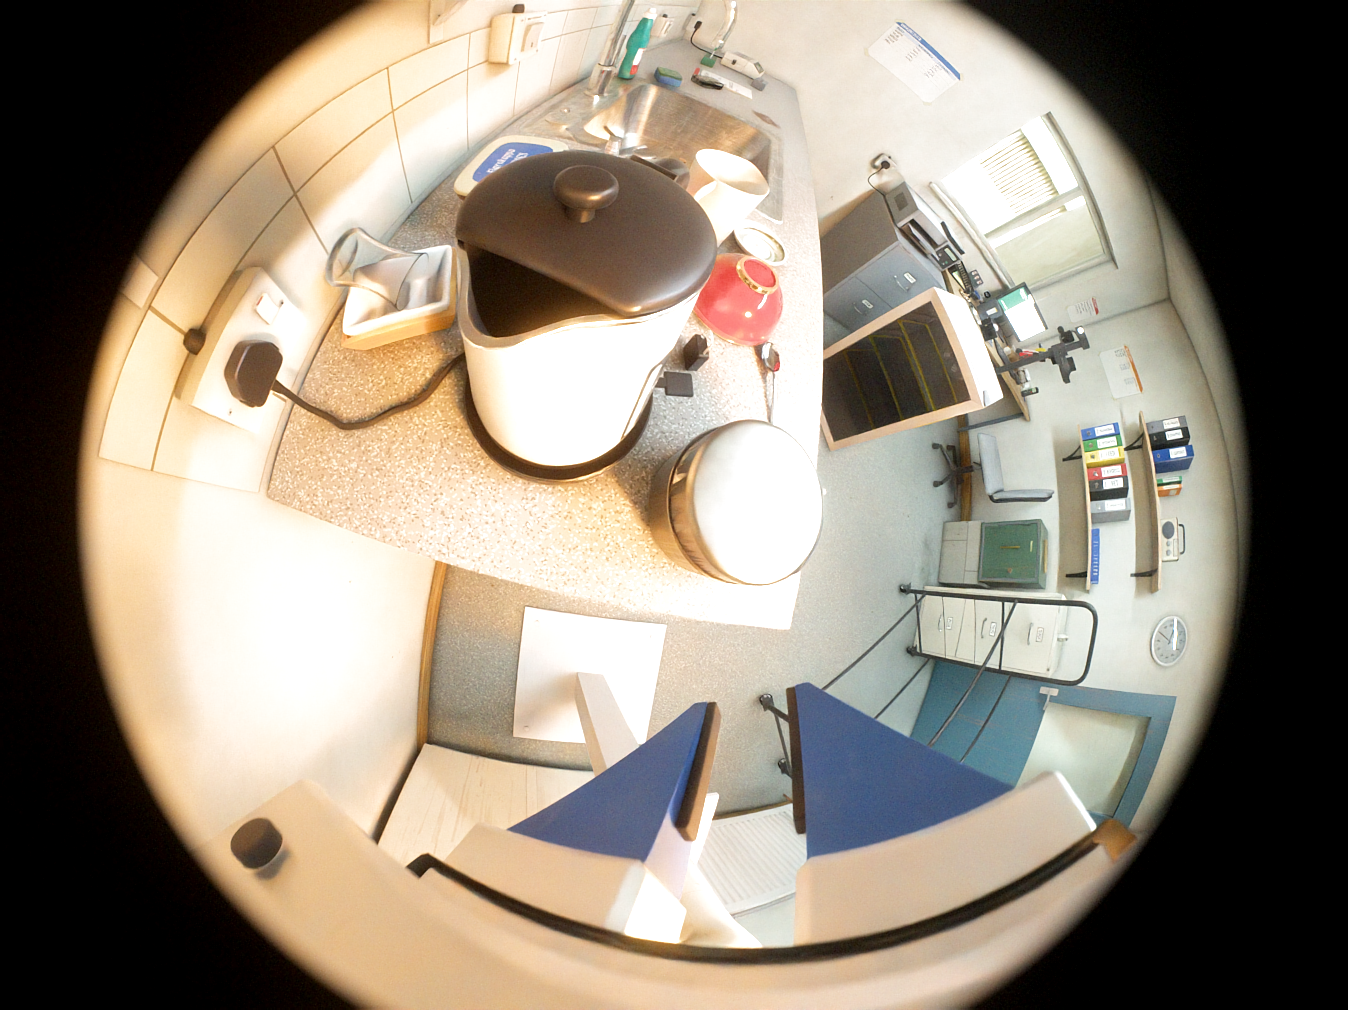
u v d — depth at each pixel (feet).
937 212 3.700
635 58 1.077
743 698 4.487
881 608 5.665
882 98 2.003
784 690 4.746
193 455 0.296
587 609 3.874
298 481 0.694
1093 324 3.079
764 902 2.041
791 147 1.796
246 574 0.576
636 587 1.064
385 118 0.357
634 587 1.062
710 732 0.179
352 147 0.343
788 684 4.778
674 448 1.145
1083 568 3.593
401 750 2.189
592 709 2.814
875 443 5.912
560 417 0.609
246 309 0.298
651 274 0.362
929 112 1.798
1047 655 3.100
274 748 0.556
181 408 0.219
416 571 2.522
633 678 3.941
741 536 0.825
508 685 3.459
